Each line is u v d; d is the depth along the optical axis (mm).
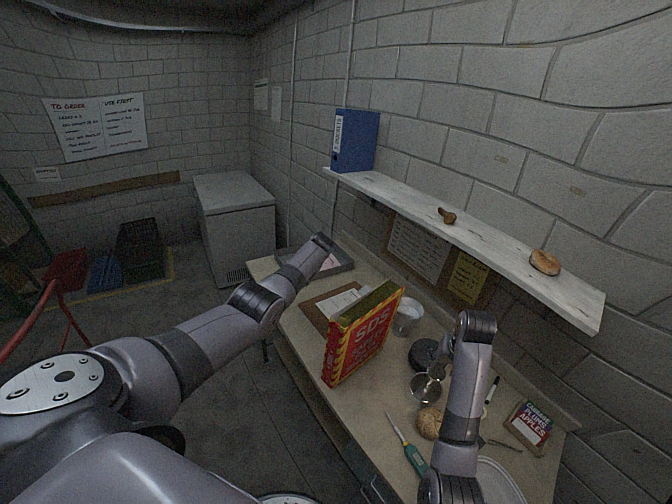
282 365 1715
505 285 746
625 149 396
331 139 1439
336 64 1226
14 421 111
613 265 446
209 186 2311
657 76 358
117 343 201
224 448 1152
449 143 823
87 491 73
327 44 1240
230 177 2578
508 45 535
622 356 454
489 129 686
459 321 428
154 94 2008
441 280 965
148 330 1790
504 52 549
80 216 2097
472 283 842
